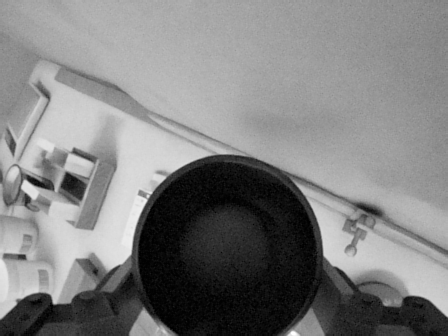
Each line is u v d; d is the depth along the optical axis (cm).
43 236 53.6
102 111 54.9
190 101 23.4
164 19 11.4
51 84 65.7
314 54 8.7
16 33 51.7
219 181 14.8
